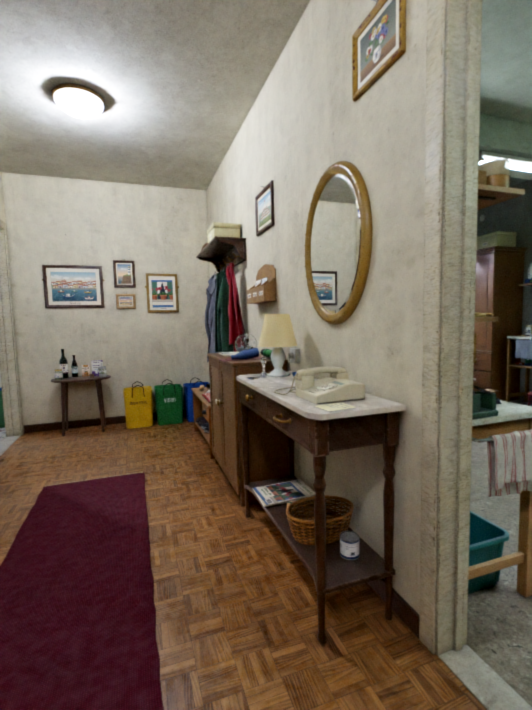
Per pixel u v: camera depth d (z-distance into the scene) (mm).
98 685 1176
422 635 1304
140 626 1402
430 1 1124
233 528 2064
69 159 3529
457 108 1114
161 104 2679
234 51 2171
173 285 4398
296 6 1870
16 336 3933
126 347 4291
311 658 1260
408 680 1175
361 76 1473
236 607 1493
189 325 4502
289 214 2209
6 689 1170
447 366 1176
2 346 3804
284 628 1385
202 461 3072
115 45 2103
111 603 1520
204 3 1840
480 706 1092
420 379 1265
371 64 1410
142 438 3728
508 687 1141
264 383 1838
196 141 3238
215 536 1991
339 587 1324
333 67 1672
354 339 1630
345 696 1130
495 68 2611
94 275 4119
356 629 1373
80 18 1912
